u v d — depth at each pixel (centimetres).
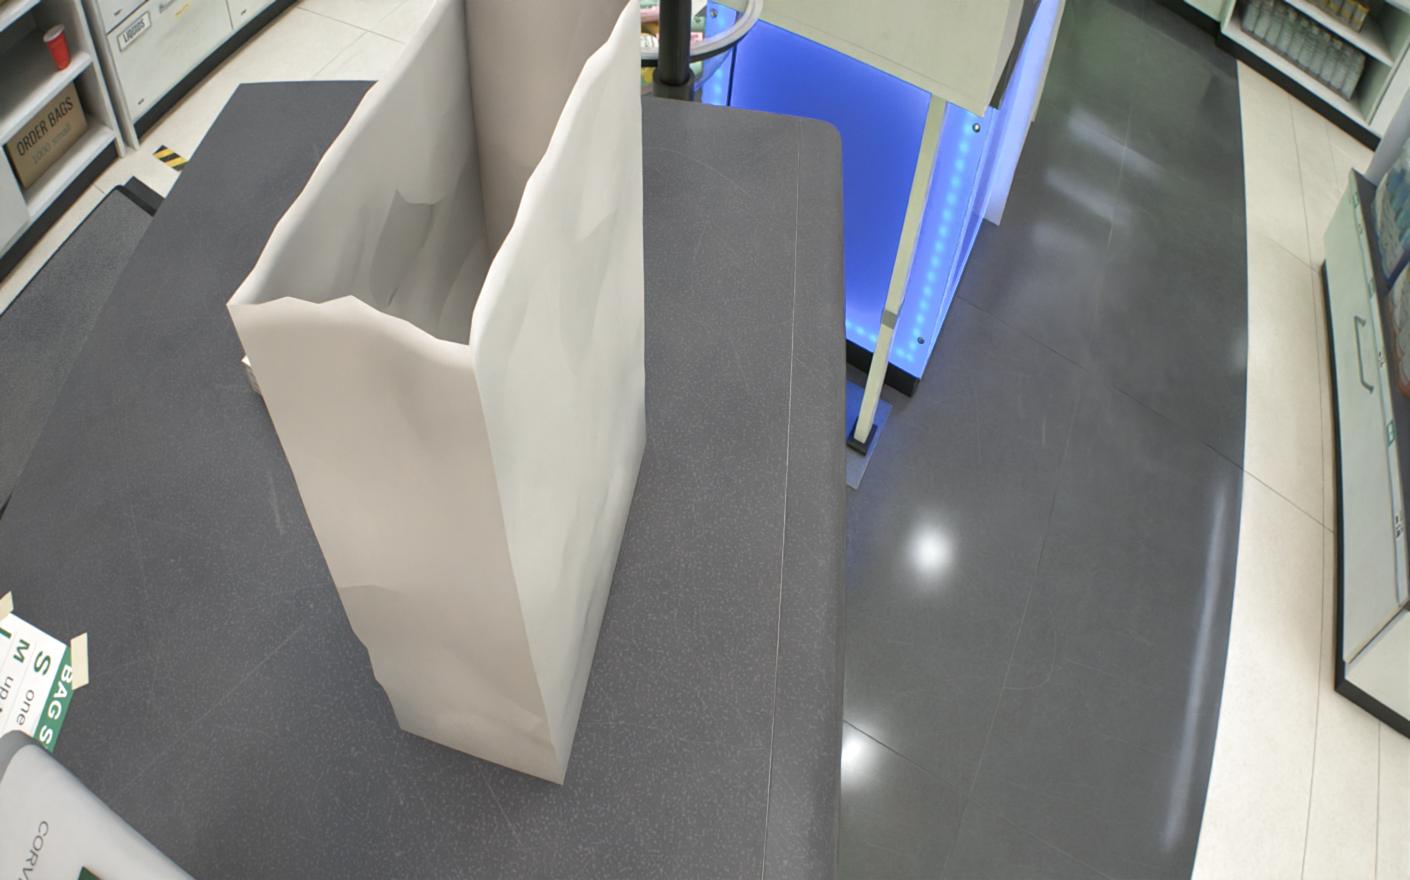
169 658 41.5
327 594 44.5
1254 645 155.4
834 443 51.7
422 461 26.1
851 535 168.4
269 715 40.5
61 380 181.2
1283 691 149.2
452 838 38.1
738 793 40.0
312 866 36.6
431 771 39.8
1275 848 130.9
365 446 26.2
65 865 19.2
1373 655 134.8
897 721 147.8
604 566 42.4
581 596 36.8
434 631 33.0
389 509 28.2
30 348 187.1
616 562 46.6
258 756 39.2
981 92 109.6
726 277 58.6
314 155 65.4
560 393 29.6
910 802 139.8
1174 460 181.6
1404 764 138.0
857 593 161.5
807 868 38.1
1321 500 176.8
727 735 41.6
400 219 32.2
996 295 207.1
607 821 39.0
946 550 167.1
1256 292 217.5
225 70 258.4
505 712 36.1
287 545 46.0
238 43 265.2
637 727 41.6
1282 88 295.3
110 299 56.4
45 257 208.1
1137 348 200.5
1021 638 156.9
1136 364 197.4
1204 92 280.2
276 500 47.6
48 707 38.7
